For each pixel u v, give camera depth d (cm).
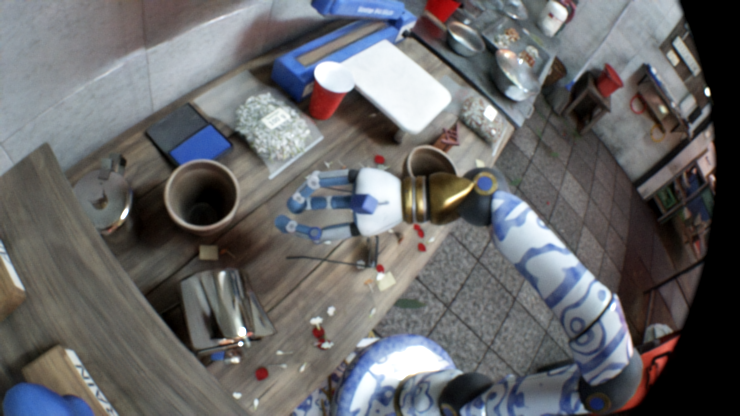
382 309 59.9
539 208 185.8
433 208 41.9
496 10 89.2
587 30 216.1
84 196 45.5
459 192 40.5
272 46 85.9
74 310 14.6
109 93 55.2
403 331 132.1
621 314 26.6
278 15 77.6
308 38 91.4
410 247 67.5
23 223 15.8
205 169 56.2
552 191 196.8
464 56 111.2
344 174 45.9
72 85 46.7
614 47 203.6
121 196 47.5
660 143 202.4
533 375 40.7
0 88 34.4
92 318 14.8
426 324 135.6
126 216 47.0
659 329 142.6
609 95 211.2
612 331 25.7
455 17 125.2
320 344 54.3
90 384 12.0
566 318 30.5
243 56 79.9
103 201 46.0
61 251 15.9
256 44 80.1
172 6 52.5
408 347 75.1
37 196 16.9
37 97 41.8
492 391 45.5
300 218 65.2
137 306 15.9
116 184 48.1
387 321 133.0
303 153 72.5
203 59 69.7
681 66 154.8
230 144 68.5
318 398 89.6
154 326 15.7
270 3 71.9
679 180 204.3
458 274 151.0
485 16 135.5
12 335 12.4
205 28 63.1
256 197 65.2
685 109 161.3
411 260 66.1
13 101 37.9
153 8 49.6
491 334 138.8
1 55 31.4
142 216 57.7
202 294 44.1
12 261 14.5
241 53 78.4
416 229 69.6
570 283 30.9
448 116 89.6
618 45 199.6
